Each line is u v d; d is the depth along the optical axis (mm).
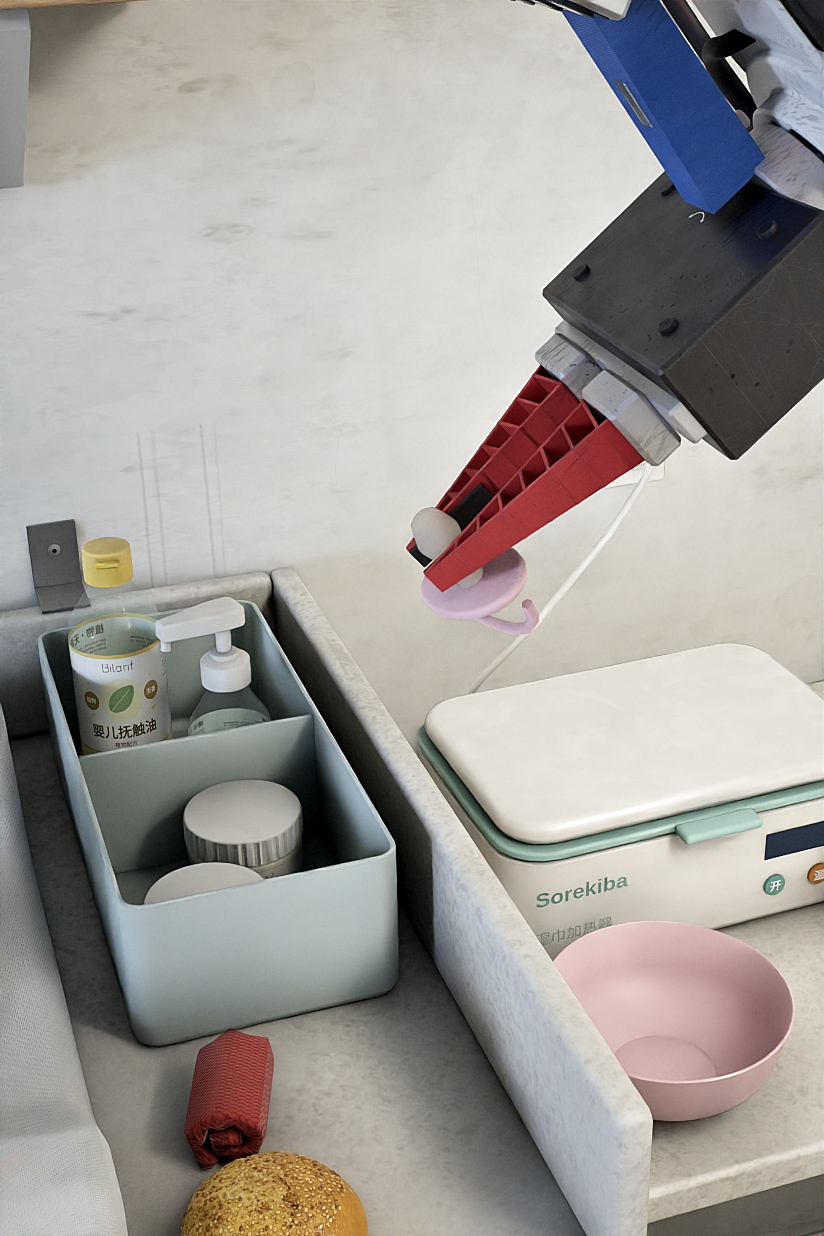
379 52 1012
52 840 982
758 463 1221
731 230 506
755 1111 886
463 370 1117
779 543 1257
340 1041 822
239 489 1101
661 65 487
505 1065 776
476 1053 812
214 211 1020
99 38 959
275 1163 703
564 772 991
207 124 998
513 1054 761
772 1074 911
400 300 1082
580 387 544
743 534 1243
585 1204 699
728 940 928
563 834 946
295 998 830
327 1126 771
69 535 1074
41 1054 777
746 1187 858
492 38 1030
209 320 1048
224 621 939
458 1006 843
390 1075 800
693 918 1002
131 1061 812
